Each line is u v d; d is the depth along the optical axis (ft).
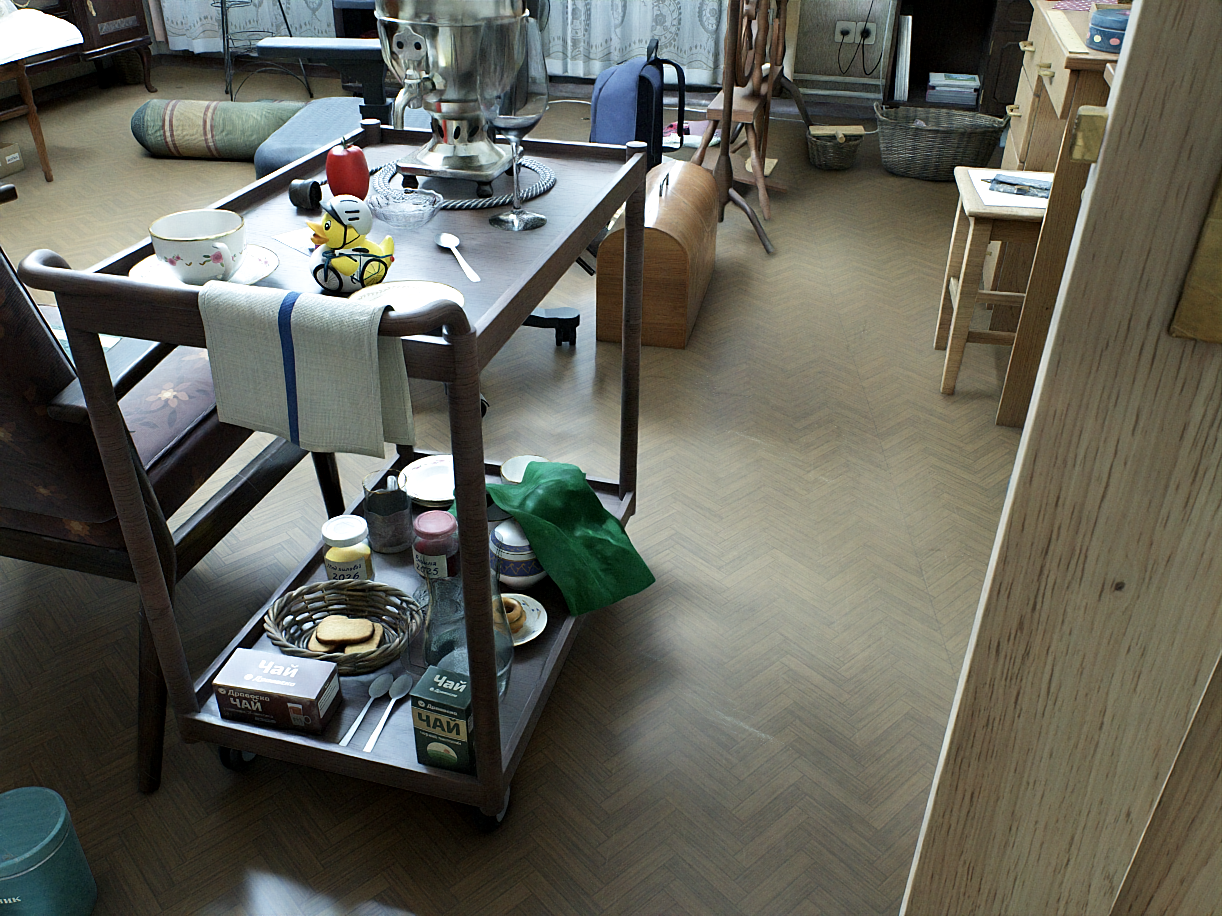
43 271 3.014
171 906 4.036
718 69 15.176
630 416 5.451
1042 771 1.802
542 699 4.414
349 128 7.082
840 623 5.520
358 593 4.830
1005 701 1.759
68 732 4.793
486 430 7.214
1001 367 8.164
